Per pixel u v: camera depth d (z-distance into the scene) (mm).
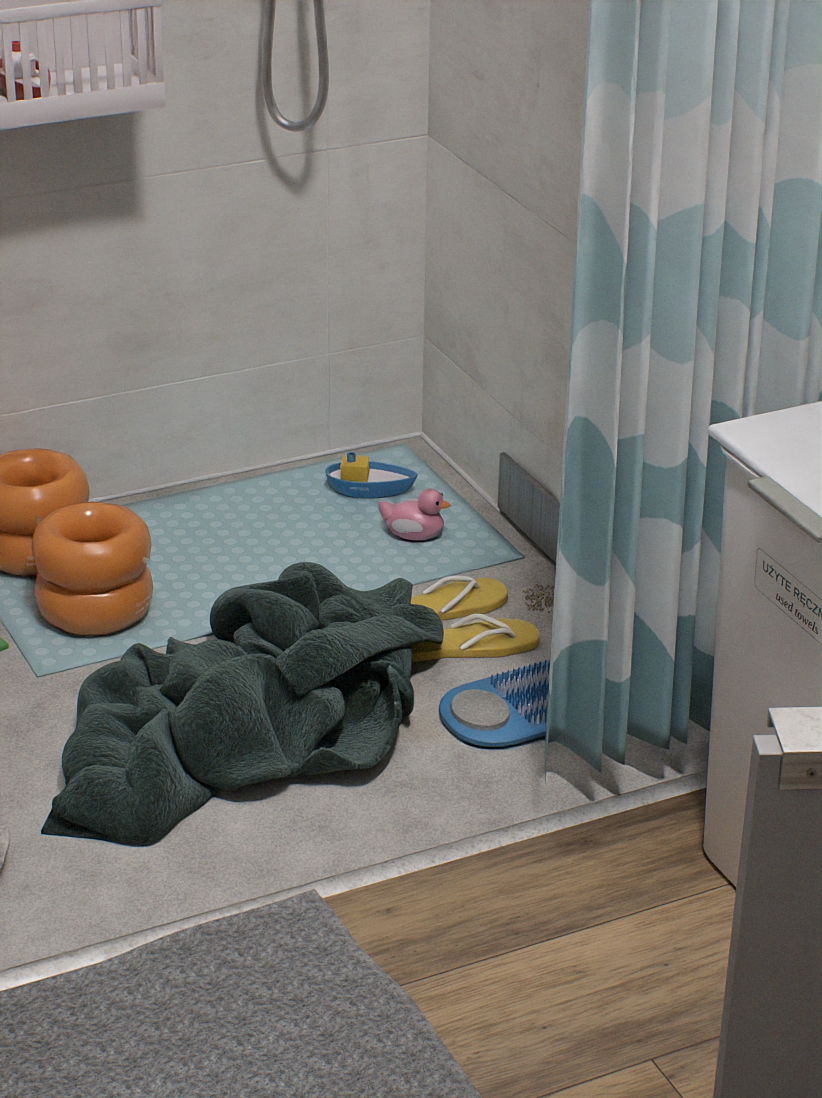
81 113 2693
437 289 3167
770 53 2187
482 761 2610
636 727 2554
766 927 1227
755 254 2309
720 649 2319
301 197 3051
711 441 2421
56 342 2990
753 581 2226
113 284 2987
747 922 1225
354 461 3135
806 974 1246
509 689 2699
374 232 3127
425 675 2764
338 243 3110
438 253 3139
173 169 2948
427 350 3242
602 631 2420
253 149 2985
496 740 2624
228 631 2763
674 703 2542
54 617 2807
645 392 2297
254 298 3092
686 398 2334
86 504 2851
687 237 2255
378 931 2346
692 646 2489
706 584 2498
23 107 2658
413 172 3110
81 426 3066
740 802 2354
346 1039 2197
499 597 2899
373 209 3109
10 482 2953
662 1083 2160
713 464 2429
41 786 2553
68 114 2687
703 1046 2205
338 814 2518
